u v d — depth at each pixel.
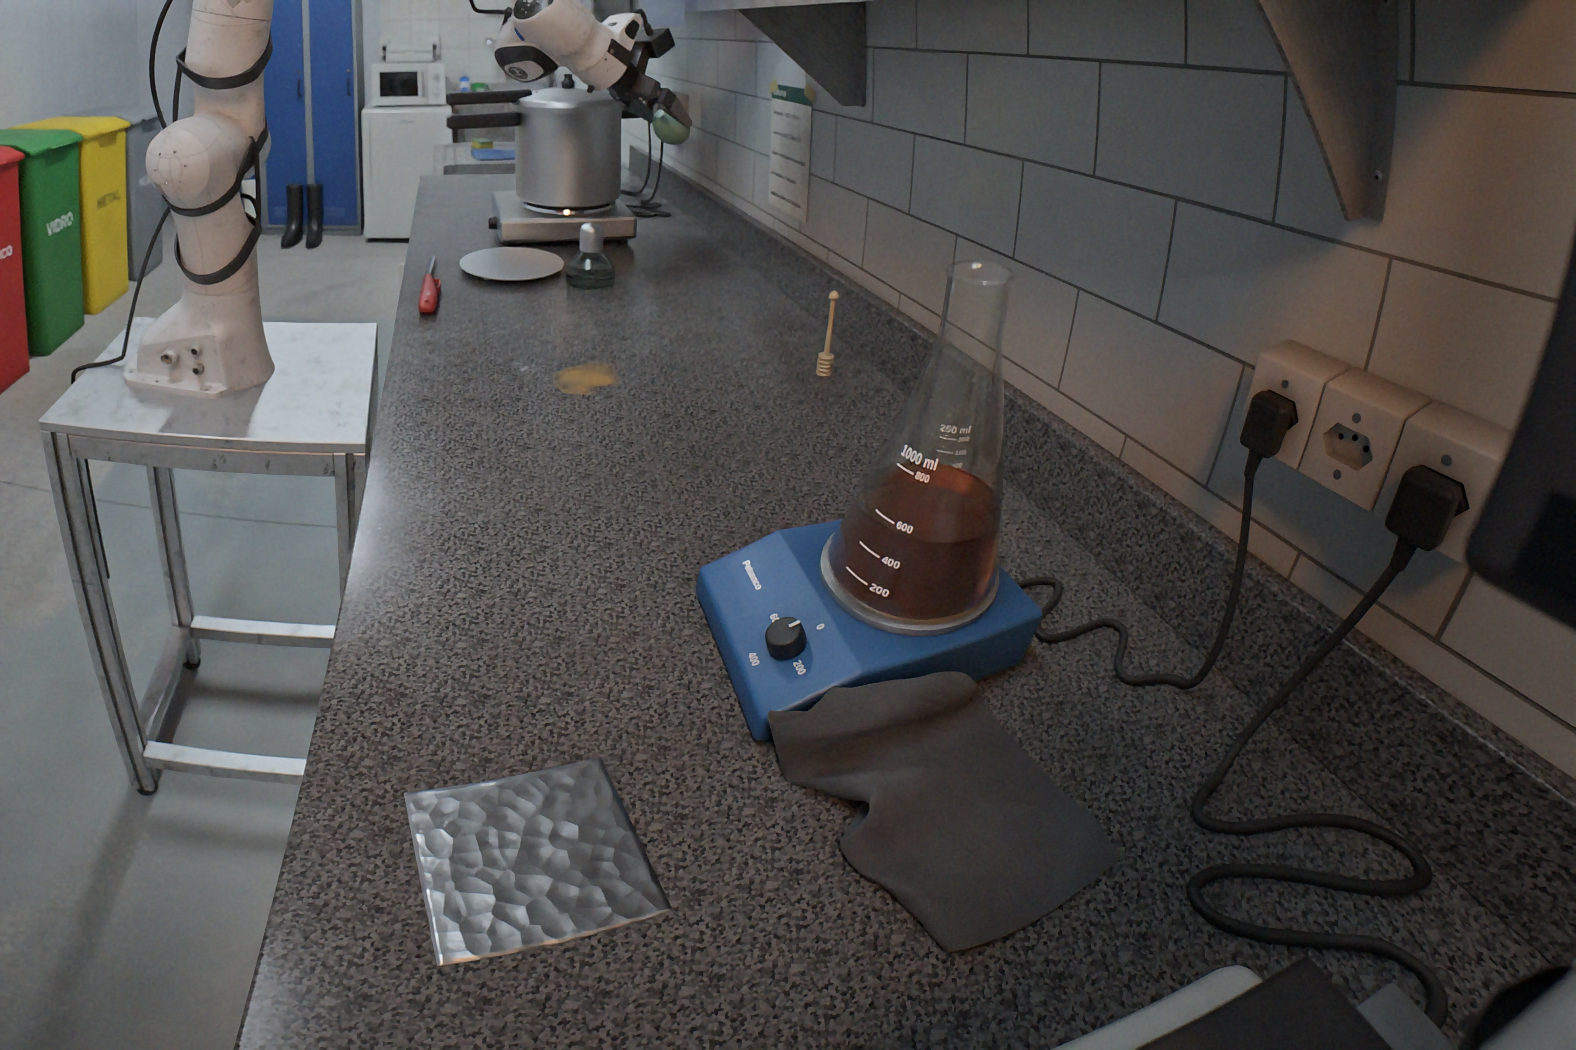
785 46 0.876
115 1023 0.428
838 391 0.715
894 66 0.779
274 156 4.815
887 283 0.775
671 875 0.216
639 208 1.637
